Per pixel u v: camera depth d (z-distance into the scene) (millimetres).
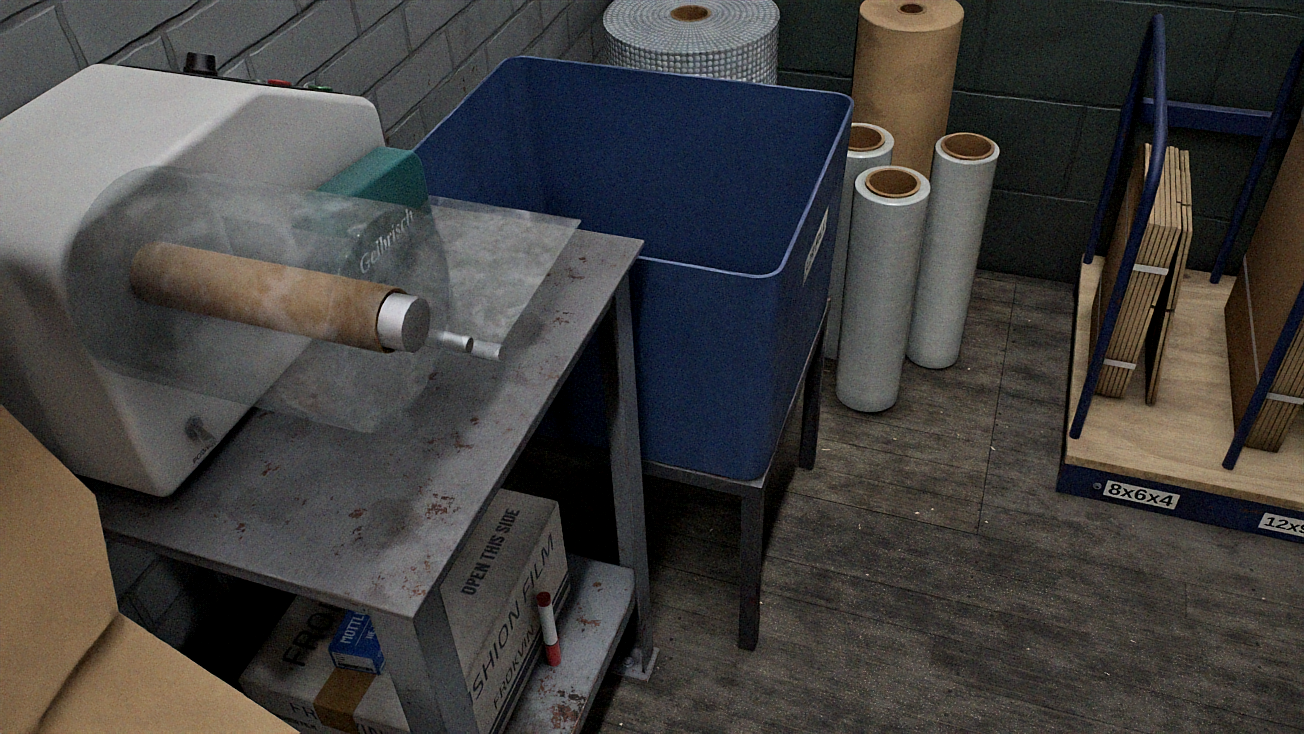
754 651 1589
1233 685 1514
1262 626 1586
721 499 1820
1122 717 1484
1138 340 1756
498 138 1574
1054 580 1665
